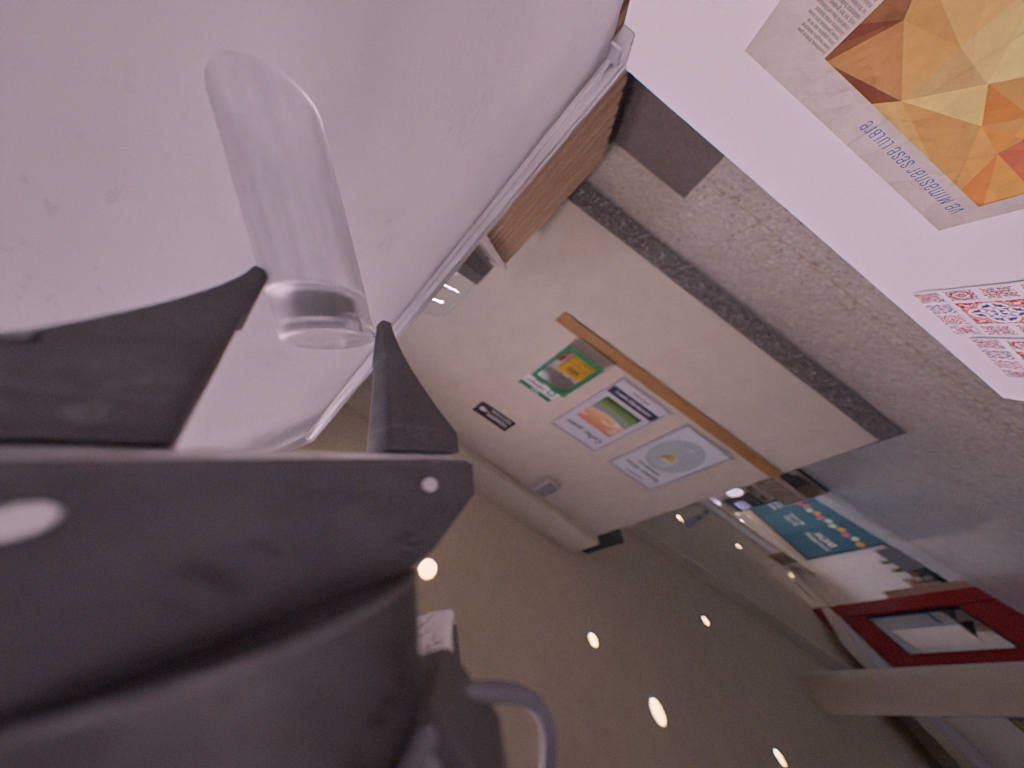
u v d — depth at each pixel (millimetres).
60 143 113
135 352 54
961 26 157
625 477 2681
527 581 2428
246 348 287
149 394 51
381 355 113
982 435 1448
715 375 2074
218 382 299
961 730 4450
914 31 168
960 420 1455
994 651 4790
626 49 273
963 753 3833
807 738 2944
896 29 172
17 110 101
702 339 1985
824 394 1947
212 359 64
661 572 4070
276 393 415
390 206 262
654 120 1064
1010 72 160
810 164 266
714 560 5343
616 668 2237
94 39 100
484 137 268
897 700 3258
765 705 2979
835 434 2063
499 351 2395
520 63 228
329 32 135
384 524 63
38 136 108
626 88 995
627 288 1951
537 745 1522
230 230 181
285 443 647
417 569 1925
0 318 142
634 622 2820
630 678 2238
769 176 302
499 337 2338
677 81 277
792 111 240
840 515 9995
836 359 1686
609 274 1938
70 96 106
